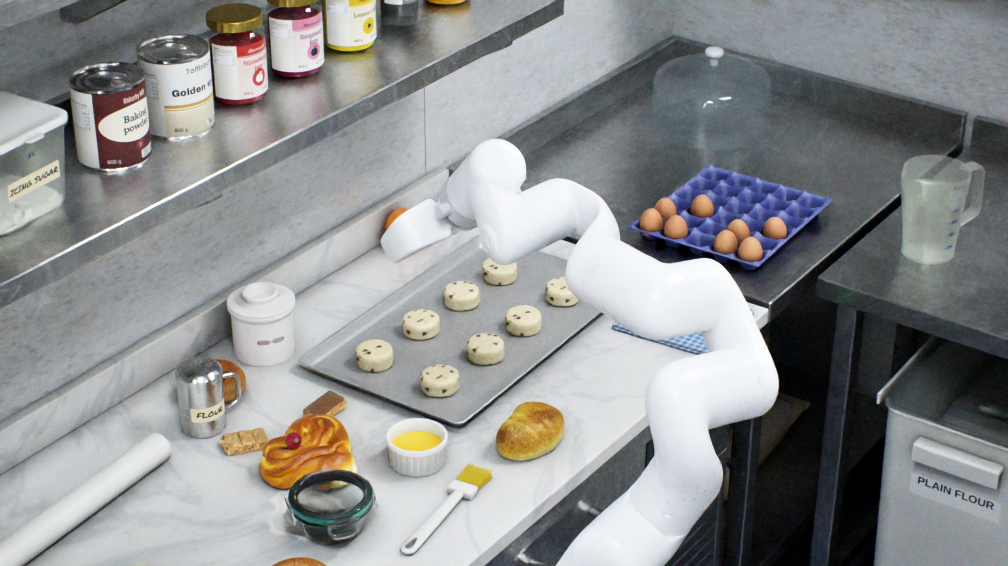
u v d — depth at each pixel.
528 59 3.567
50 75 2.552
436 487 2.642
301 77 2.732
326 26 2.810
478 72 3.437
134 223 2.343
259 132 2.560
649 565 2.081
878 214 3.411
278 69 2.719
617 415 2.808
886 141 3.681
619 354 2.964
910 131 3.724
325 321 3.051
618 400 2.845
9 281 2.192
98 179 2.429
